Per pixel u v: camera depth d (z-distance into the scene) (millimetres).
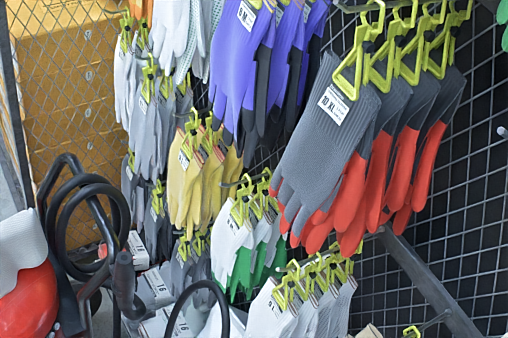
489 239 762
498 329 788
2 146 2139
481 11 667
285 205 721
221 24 698
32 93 1364
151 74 1073
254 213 979
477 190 758
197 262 1365
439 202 830
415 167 678
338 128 568
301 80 728
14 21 1269
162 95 1139
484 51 683
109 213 1820
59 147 1536
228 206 972
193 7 759
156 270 1680
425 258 890
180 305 1193
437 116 623
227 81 735
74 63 1368
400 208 687
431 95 572
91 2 1356
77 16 1312
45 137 1488
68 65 1362
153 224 1452
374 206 640
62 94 1417
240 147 768
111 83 1478
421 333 948
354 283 892
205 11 784
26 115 1371
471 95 716
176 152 1066
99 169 1682
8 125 1801
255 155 1284
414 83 580
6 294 1076
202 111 976
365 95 533
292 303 848
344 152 568
